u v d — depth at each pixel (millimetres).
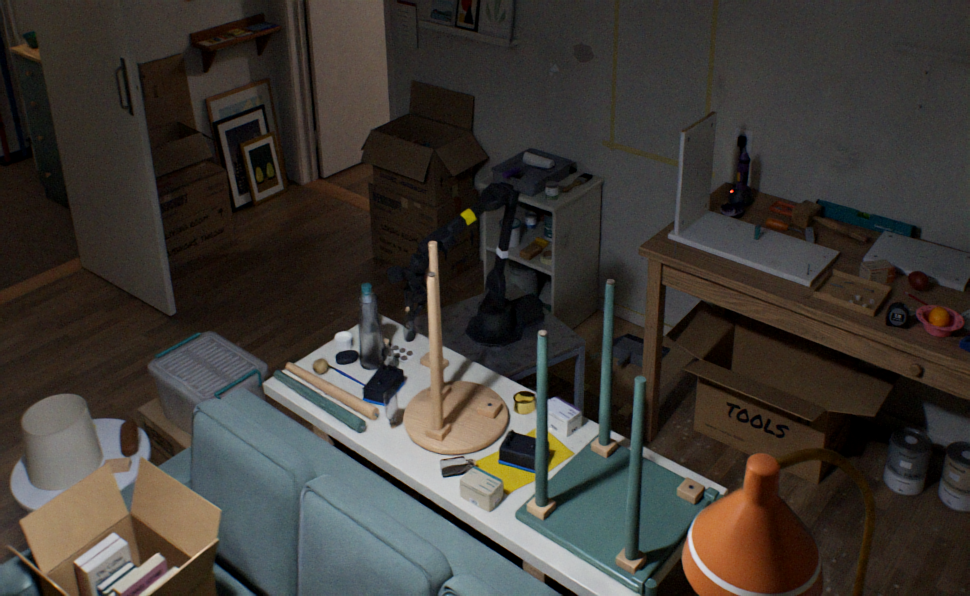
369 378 3056
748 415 3924
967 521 3620
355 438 2800
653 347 3897
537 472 2428
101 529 2675
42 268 5555
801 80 3901
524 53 4833
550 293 4994
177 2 5624
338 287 5269
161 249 4896
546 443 2396
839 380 4000
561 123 4809
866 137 3792
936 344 3118
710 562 1412
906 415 4036
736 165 4218
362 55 6514
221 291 5268
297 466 2590
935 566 3435
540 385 2328
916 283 3379
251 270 5463
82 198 5266
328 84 6354
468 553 2361
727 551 1400
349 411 2852
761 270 3565
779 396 3726
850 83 3770
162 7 5556
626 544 2290
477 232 5380
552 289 4621
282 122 6413
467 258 5367
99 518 2674
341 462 2667
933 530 3586
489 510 2518
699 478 2611
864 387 3767
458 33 4959
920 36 3542
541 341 2282
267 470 2618
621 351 4578
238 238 5812
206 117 5968
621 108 4537
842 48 3749
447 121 5281
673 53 4260
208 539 2547
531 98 4891
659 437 4094
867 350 3273
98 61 4694
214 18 5843
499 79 4998
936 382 3143
